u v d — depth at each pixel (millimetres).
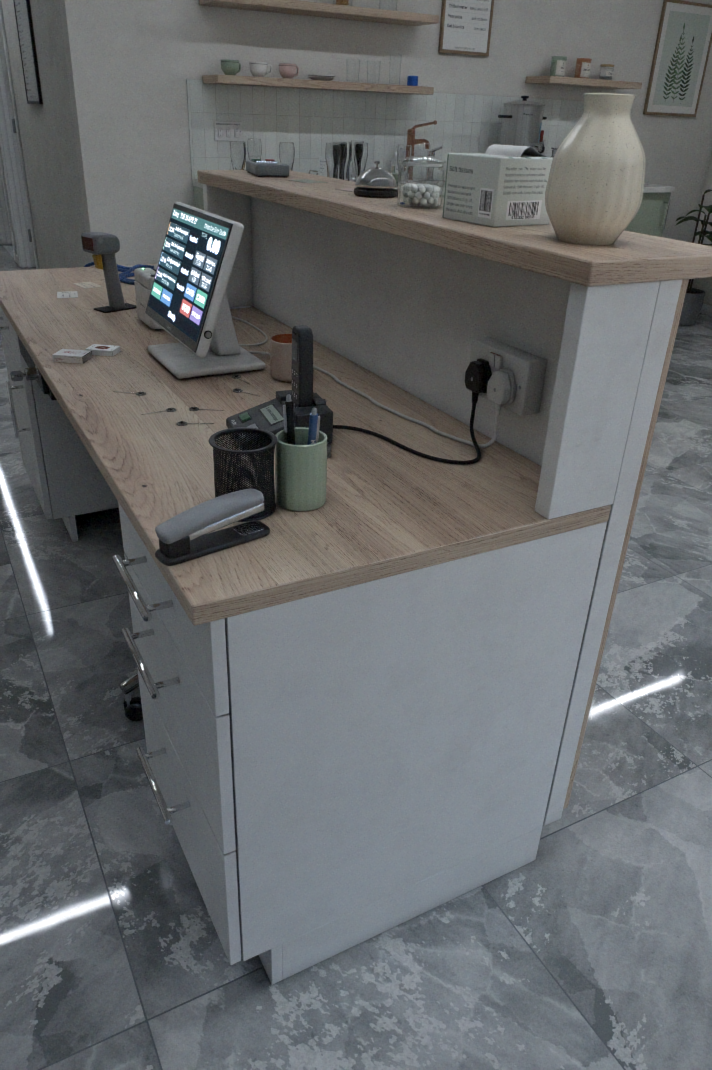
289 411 1053
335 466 1207
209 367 1580
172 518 935
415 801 1210
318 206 1456
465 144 4616
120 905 1357
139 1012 1197
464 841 1326
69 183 4107
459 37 4315
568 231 1011
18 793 1568
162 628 1129
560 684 1258
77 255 4292
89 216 3848
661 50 4963
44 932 1307
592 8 4630
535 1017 1211
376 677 1047
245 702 957
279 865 1122
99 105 3664
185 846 1319
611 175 955
